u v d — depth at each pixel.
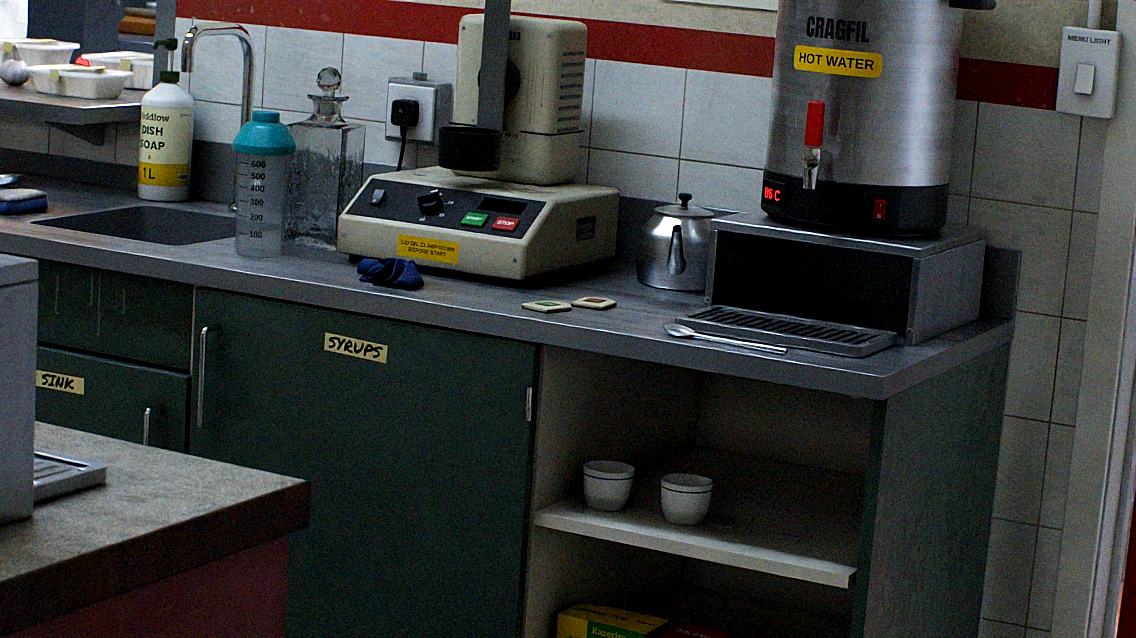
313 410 3.215
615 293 3.274
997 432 3.302
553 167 3.424
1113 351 3.230
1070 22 3.211
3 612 1.605
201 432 3.311
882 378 2.821
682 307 3.200
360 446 3.187
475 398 3.093
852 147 3.057
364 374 3.169
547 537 3.141
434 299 3.125
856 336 3.002
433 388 3.121
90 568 1.688
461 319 3.084
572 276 3.393
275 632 1.937
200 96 3.909
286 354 3.225
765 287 3.319
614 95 3.552
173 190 3.854
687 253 3.315
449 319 3.092
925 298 3.049
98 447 2.001
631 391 3.312
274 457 3.256
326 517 3.228
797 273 3.383
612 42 3.542
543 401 3.073
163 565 1.770
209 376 3.291
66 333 3.429
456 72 3.467
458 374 3.100
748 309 3.127
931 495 3.064
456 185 3.372
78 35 7.007
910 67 3.043
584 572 3.260
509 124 3.431
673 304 3.218
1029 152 3.263
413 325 3.123
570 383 3.136
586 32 3.455
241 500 1.868
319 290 3.182
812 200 3.085
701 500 3.071
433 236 3.298
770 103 3.176
